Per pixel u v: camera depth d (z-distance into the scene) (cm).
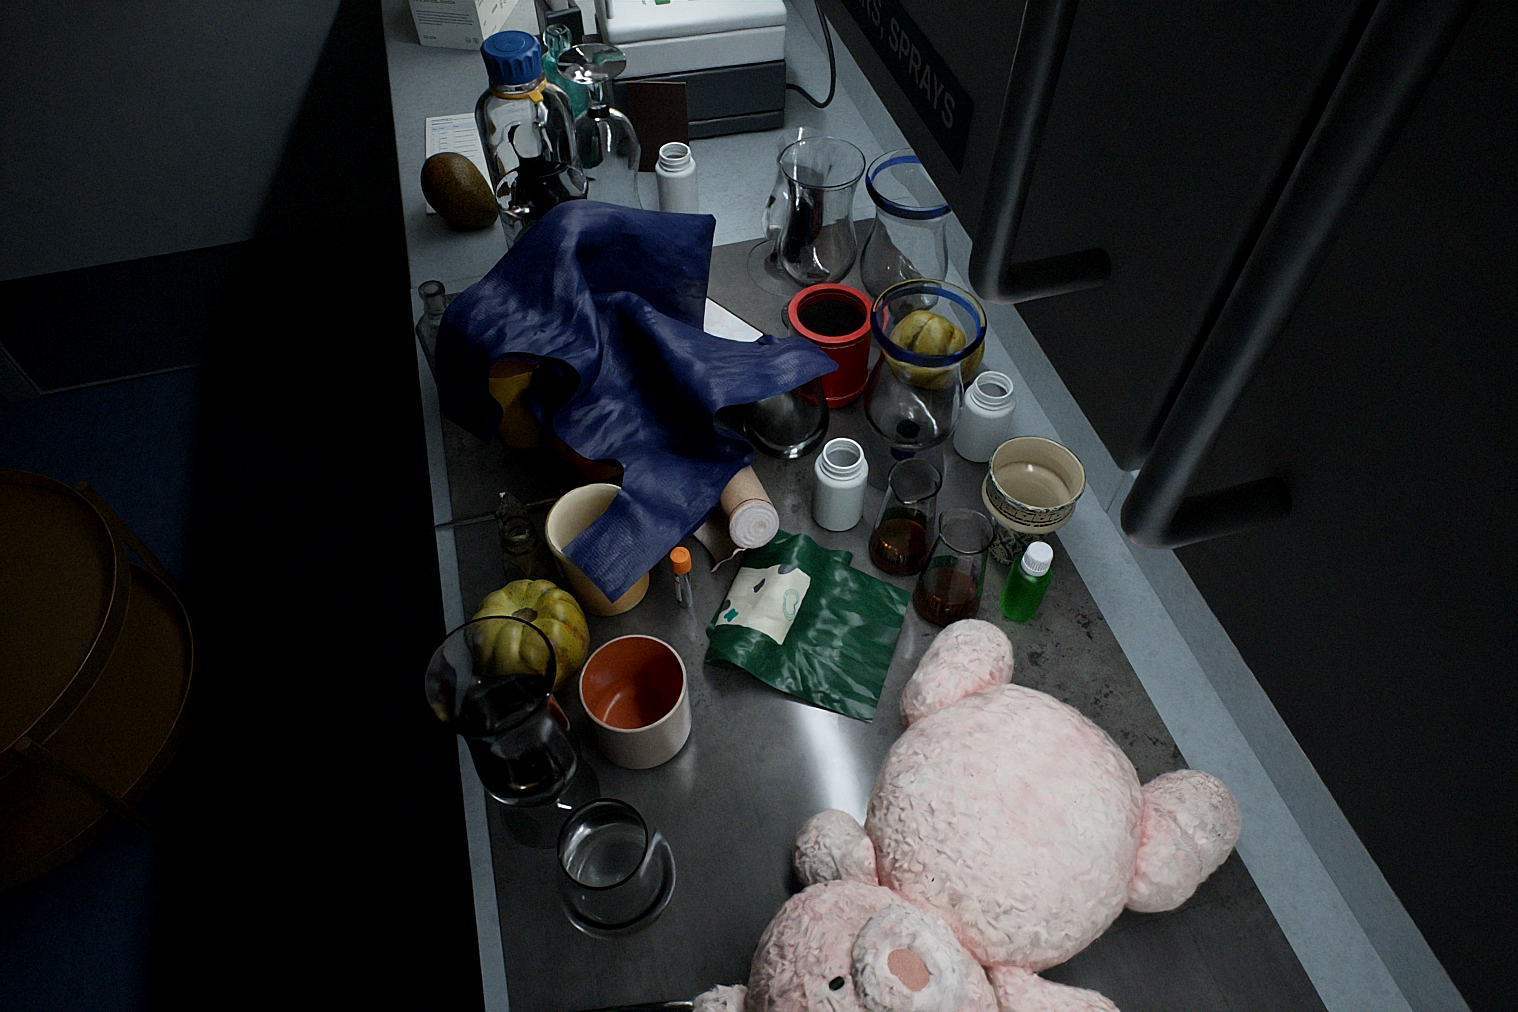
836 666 79.9
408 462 210.4
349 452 212.0
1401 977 66.1
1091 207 25.4
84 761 154.0
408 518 201.4
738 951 68.0
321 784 167.6
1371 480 18.3
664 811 73.9
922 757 65.9
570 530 82.4
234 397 221.7
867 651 81.1
